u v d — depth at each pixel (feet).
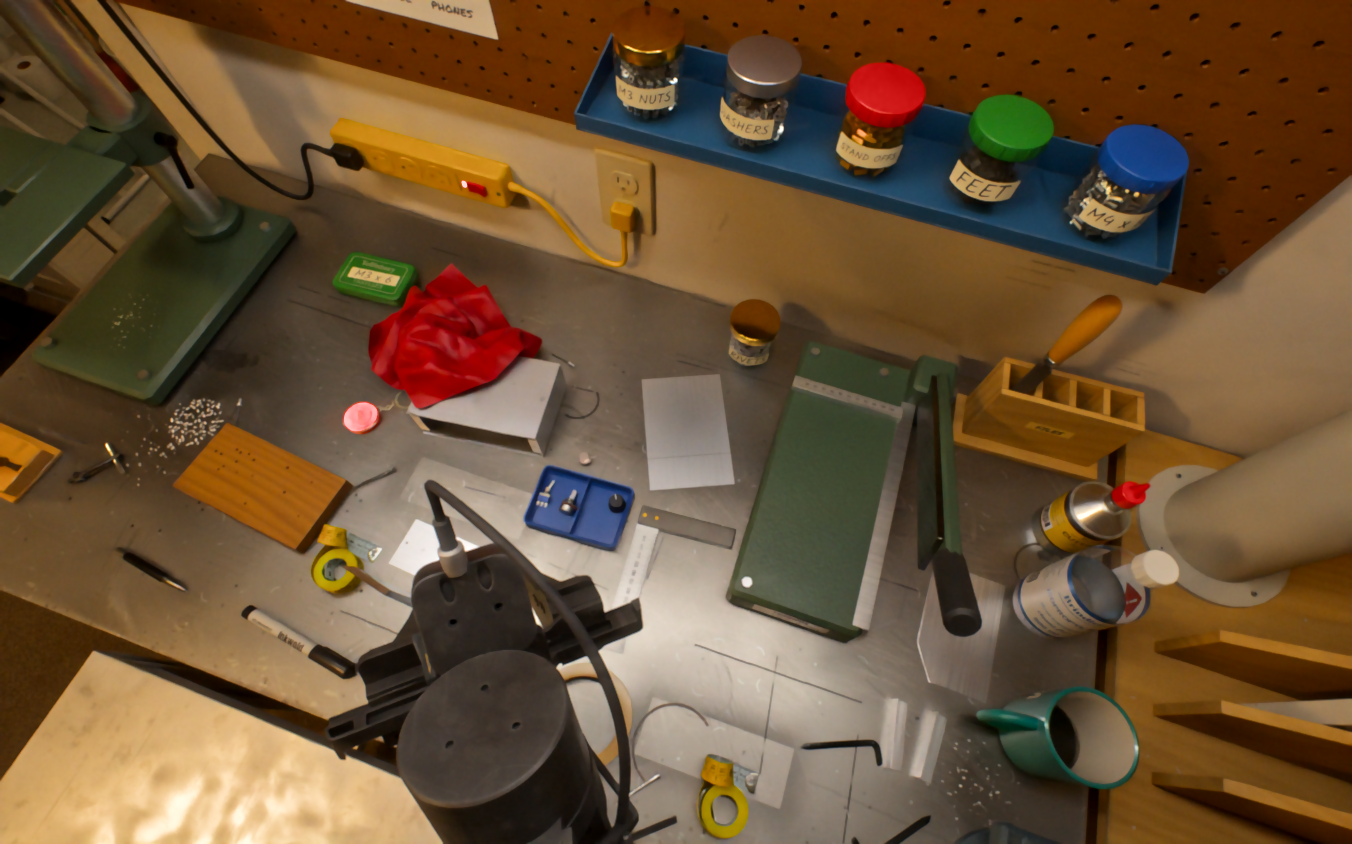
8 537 2.318
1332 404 2.261
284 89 2.620
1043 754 1.880
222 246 2.786
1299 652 1.916
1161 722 2.165
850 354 2.557
